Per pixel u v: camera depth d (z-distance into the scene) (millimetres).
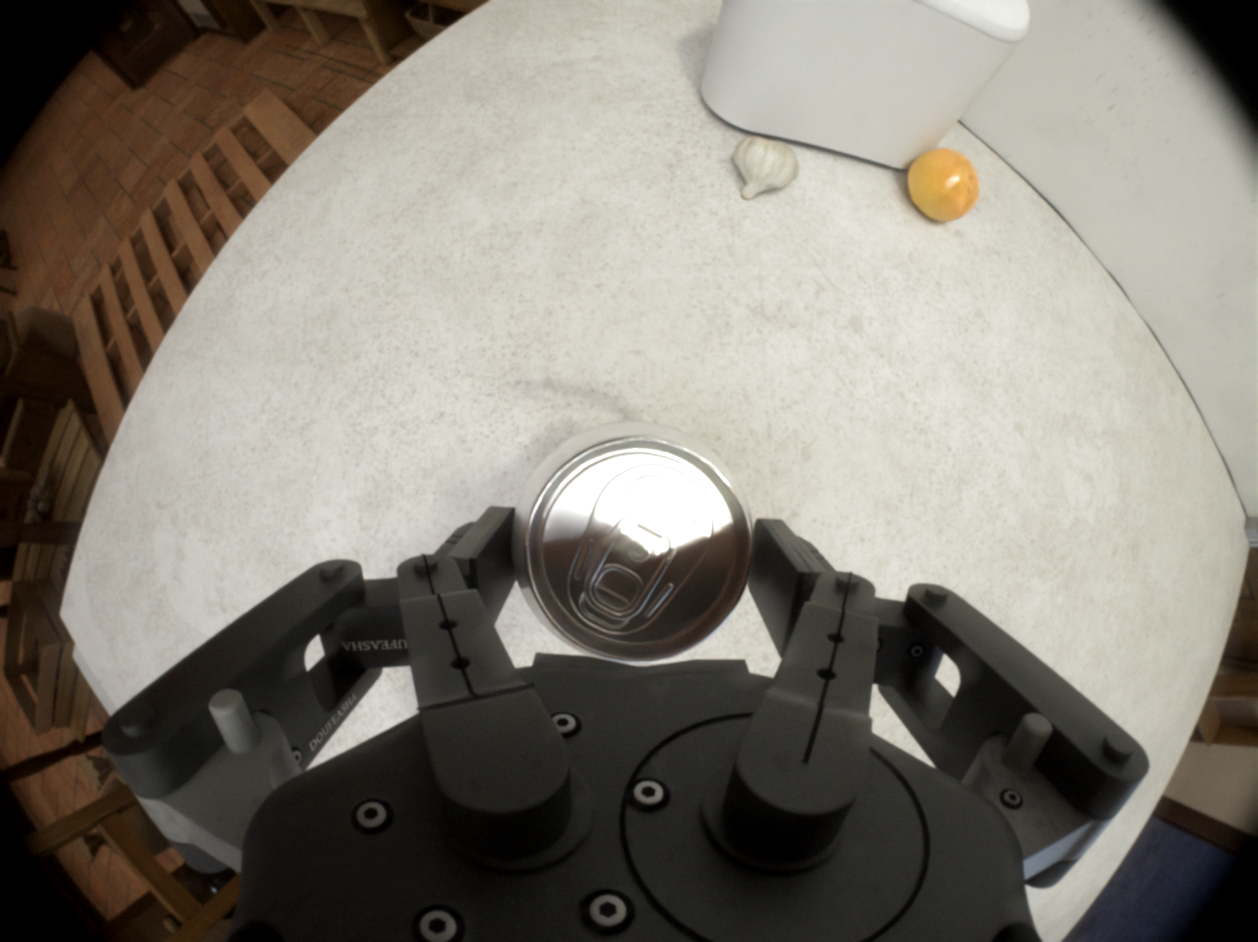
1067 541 377
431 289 363
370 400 355
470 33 386
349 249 362
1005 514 375
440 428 356
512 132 377
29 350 775
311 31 1087
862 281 382
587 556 110
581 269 370
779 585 106
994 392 382
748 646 356
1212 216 223
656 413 364
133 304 1074
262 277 357
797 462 367
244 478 344
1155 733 371
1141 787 365
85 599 320
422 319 361
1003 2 177
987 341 386
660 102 387
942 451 375
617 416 363
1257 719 528
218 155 1127
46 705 646
